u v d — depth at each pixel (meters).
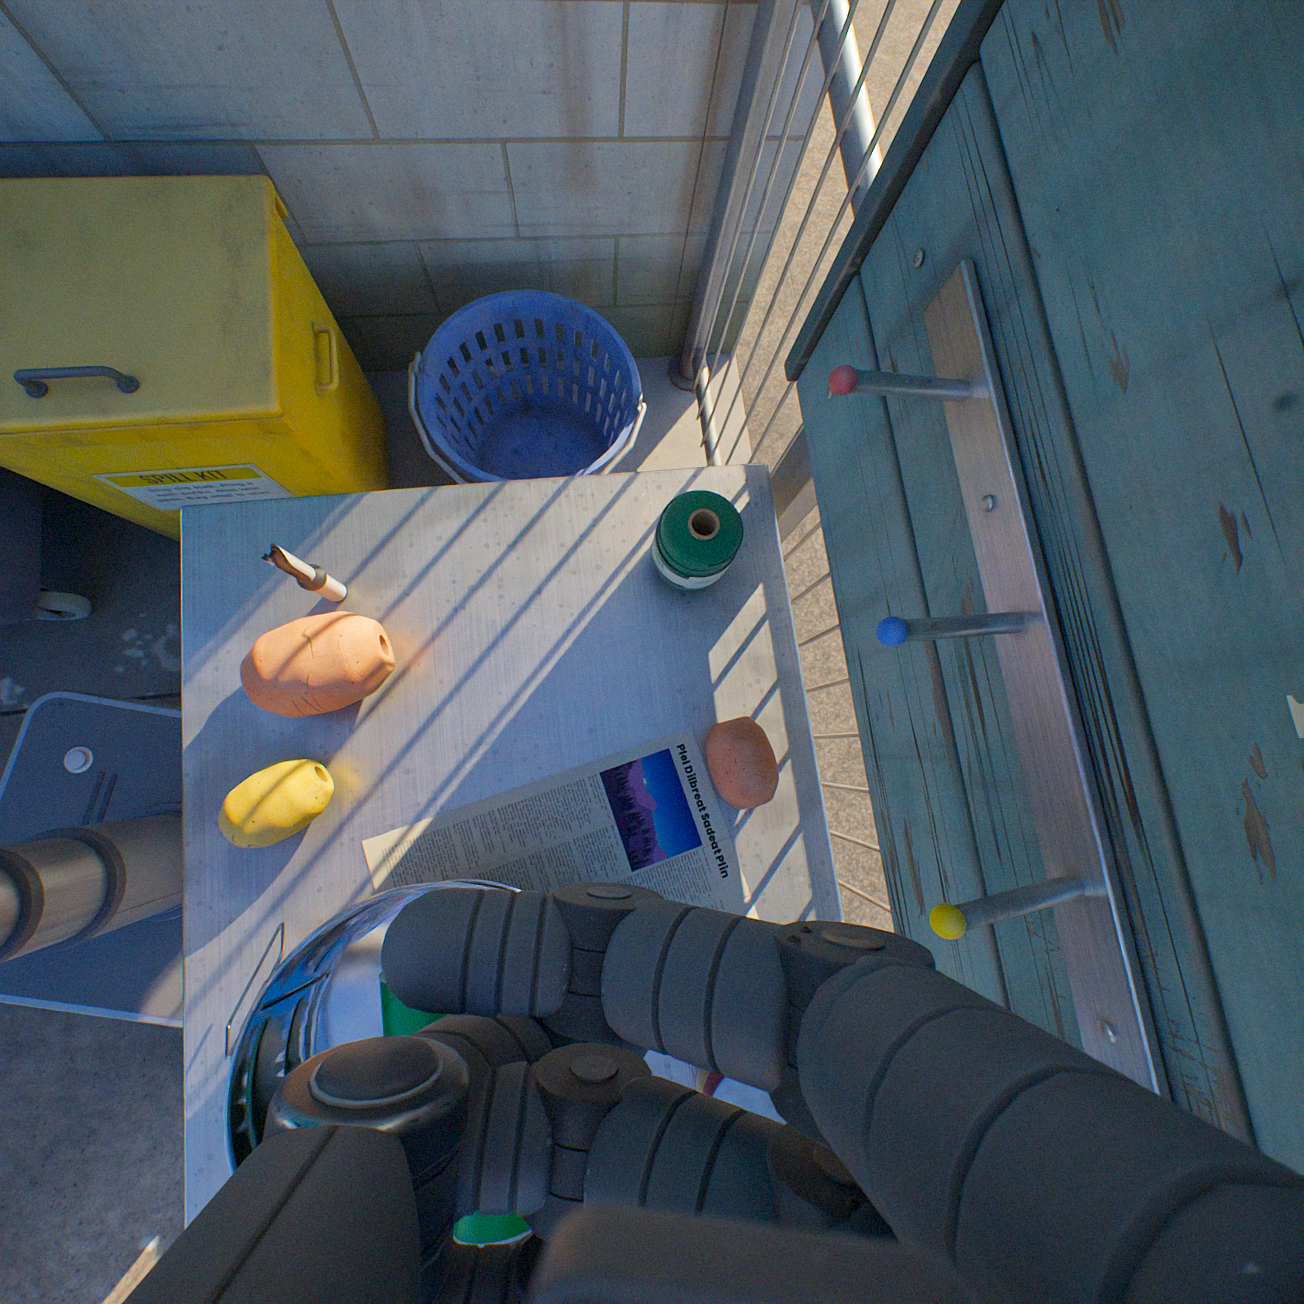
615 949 0.122
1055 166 0.284
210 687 0.586
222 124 0.953
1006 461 0.325
